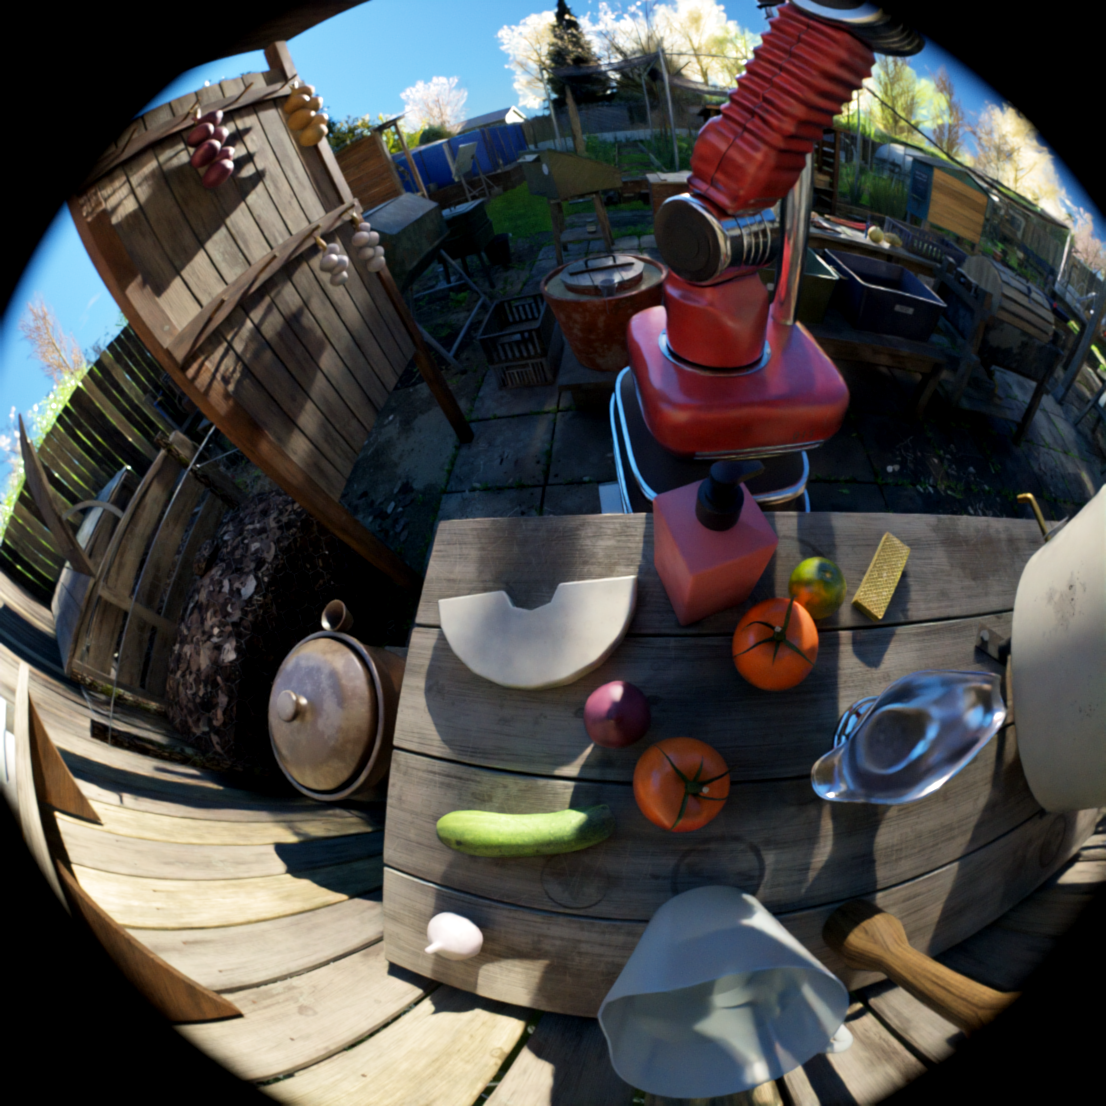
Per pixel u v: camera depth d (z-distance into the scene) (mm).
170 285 306
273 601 881
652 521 446
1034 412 958
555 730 358
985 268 671
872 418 1417
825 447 1386
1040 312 561
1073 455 1020
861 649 332
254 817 557
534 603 425
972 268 757
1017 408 1280
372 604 1340
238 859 345
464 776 348
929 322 955
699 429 490
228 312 467
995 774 211
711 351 461
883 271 1076
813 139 169
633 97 9506
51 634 573
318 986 153
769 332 521
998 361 894
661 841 291
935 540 361
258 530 948
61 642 470
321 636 599
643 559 426
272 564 897
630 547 436
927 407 1395
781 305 504
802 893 232
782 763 302
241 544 911
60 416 925
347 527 961
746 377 475
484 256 3138
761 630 297
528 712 371
